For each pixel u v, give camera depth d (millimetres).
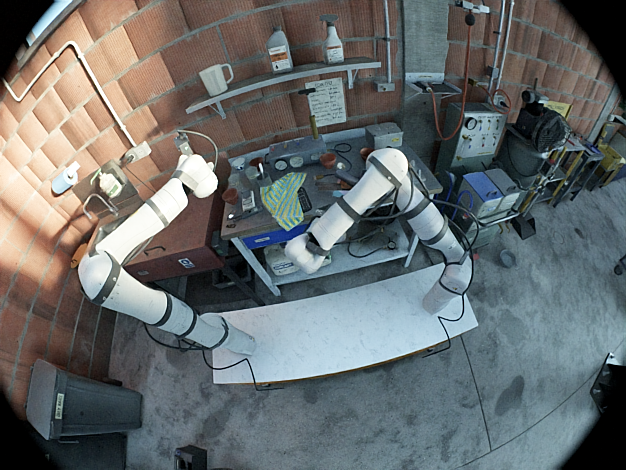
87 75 656
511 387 921
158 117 1028
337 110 1212
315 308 930
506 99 1107
